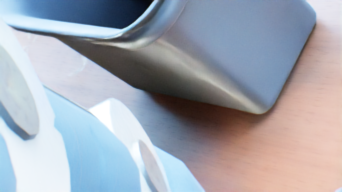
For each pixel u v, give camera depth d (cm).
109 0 75.9
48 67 89.5
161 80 69.1
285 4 64.3
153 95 75.7
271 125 64.5
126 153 8.5
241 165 64.3
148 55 63.5
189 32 58.9
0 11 70.5
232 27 61.5
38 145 6.3
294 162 61.2
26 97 6.3
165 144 71.2
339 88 62.1
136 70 70.0
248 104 64.0
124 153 8.4
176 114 72.3
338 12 66.3
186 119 71.1
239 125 66.7
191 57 59.9
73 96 83.7
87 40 61.5
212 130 68.4
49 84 87.6
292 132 62.8
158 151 10.4
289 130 63.1
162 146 71.3
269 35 63.9
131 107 76.8
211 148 67.4
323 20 66.9
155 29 56.5
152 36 56.7
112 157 7.9
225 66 61.3
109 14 75.9
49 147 6.5
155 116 73.9
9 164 5.4
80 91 83.3
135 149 9.1
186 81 66.0
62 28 61.5
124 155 8.4
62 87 85.8
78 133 7.3
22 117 6.1
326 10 67.3
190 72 62.4
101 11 75.6
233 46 61.7
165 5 56.6
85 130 7.6
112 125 8.8
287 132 63.1
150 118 74.2
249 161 64.0
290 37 65.1
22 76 6.5
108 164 7.8
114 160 8.0
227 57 61.3
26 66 6.8
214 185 65.0
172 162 10.2
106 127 8.6
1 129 5.7
